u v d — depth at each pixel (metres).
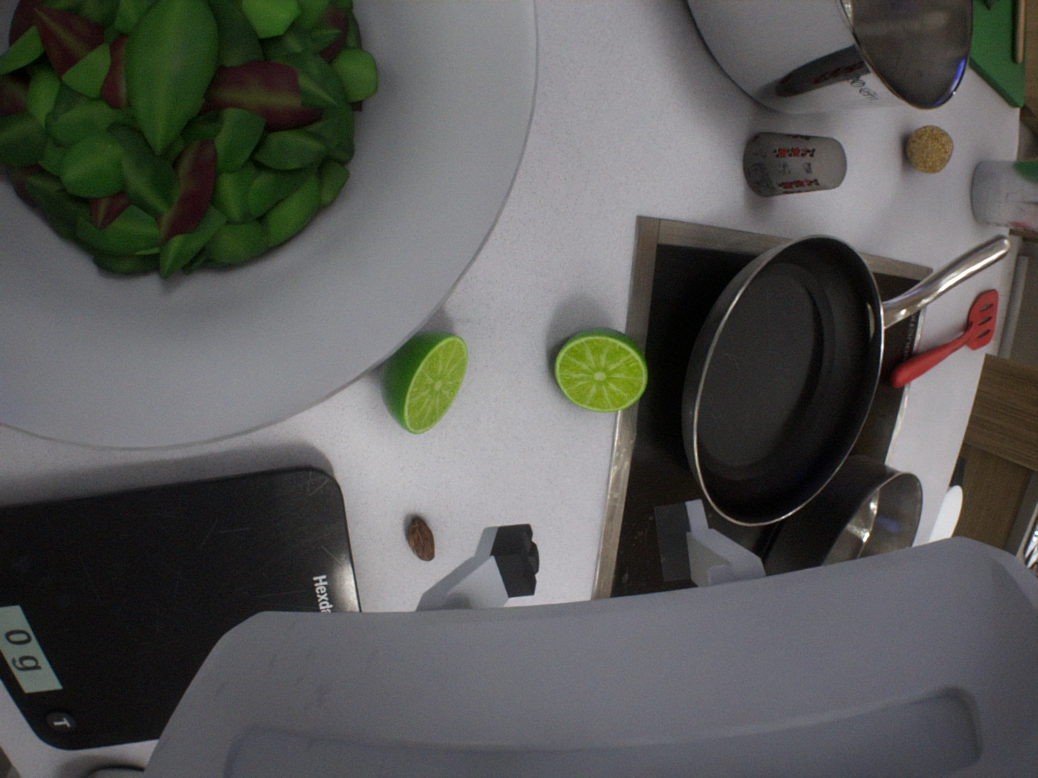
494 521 0.328
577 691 0.093
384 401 0.246
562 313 0.309
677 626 0.102
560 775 0.079
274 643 0.120
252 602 0.251
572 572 0.372
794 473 0.428
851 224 0.413
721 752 0.076
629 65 0.281
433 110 0.194
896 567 0.098
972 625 0.078
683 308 0.345
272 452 0.254
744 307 0.365
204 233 0.174
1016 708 0.060
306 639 0.120
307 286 0.198
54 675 0.205
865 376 0.418
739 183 0.342
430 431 0.292
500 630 0.112
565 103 0.272
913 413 0.567
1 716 0.206
